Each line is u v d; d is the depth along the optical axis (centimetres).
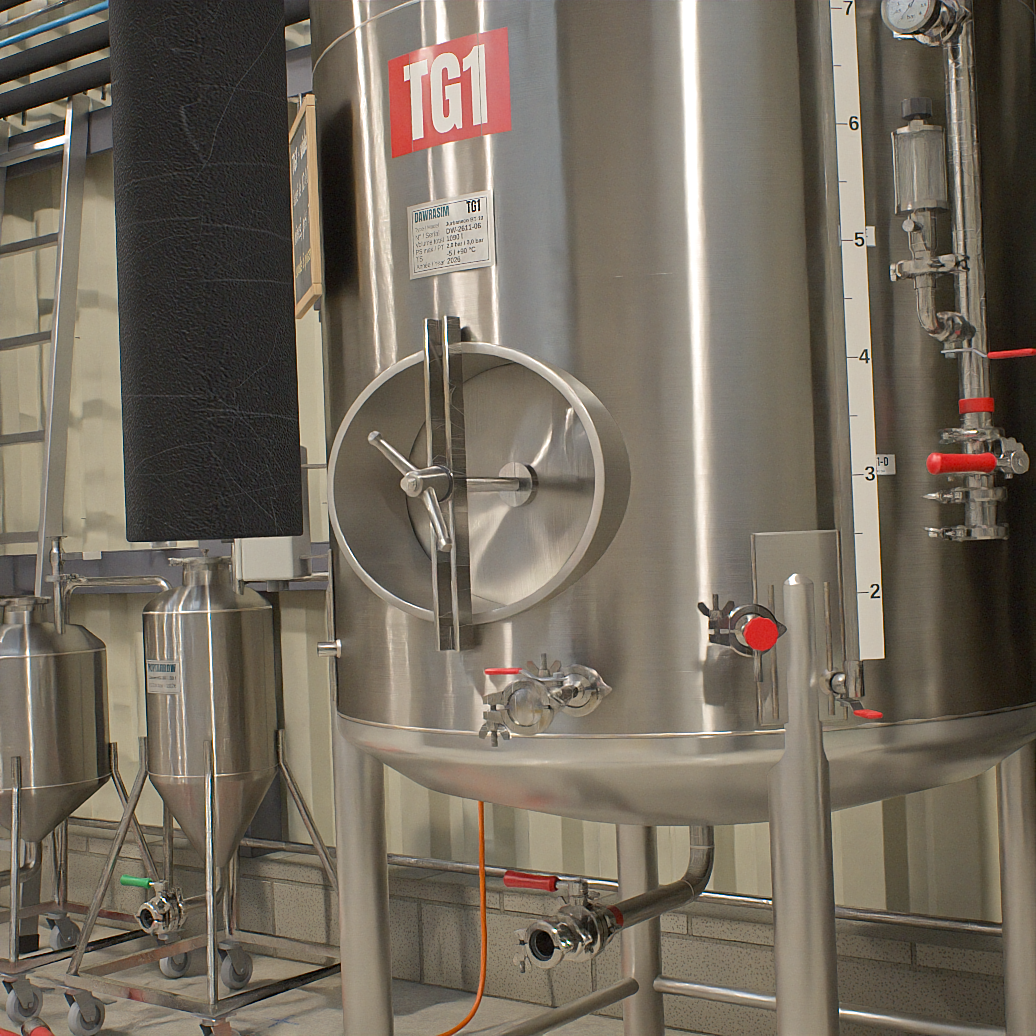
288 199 35.2
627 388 196.7
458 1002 368.4
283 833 434.2
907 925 304.7
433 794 397.7
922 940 308.9
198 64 33.8
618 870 299.5
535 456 215.4
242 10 34.2
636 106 196.8
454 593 202.5
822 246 197.0
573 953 218.6
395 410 221.8
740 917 333.8
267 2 34.7
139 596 463.1
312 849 399.9
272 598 428.9
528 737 201.3
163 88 33.8
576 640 198.5
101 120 453.5
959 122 191.3
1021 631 210.7
